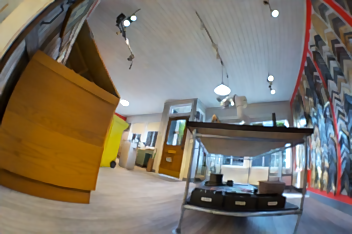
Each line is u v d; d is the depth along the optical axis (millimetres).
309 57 1313
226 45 2171
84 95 830
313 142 1500
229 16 1594
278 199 596
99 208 743
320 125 1238
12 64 303
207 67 2886
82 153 782
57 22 646
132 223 691
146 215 887
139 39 2389
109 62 3220
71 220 432
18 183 326
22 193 325
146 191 1663
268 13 1289
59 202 535
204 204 754
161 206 1186
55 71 624
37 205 348
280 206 568
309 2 671
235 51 2245
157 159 4312
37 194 425
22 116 429
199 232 709
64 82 692
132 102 5768
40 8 314
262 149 1394
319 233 267
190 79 3465
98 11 1691
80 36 913
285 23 1296
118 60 3109
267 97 3377
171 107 4985
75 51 1091
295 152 2584
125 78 3929
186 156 3734
